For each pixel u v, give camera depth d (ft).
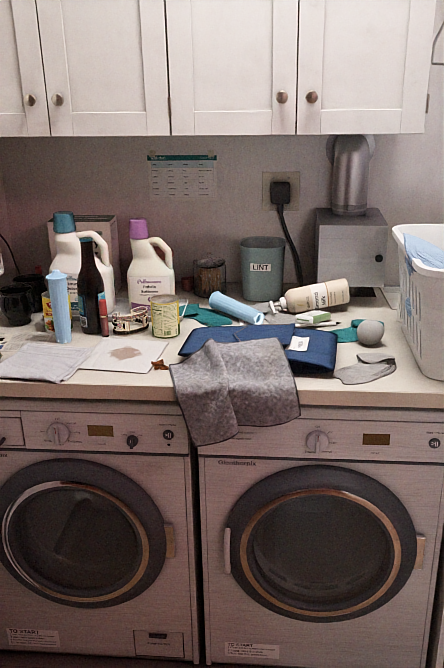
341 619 5.673
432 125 6.399
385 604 5.697
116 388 4.928
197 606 5.970
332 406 5.034
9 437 5.328
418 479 5.202
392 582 5.445
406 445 5.052
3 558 5.722
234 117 5.328
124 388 4.922
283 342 5.145
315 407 5.023
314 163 6.627
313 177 6.679
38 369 5.117
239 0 5.031
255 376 4.931
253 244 6.750
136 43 5.207
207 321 6.052
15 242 7.213
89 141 6.736
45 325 5.874
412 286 5.082
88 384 4.937
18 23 5.202
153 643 6.096
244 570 5.530
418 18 4.950
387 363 5.154
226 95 5.294
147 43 5.175
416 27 4.974
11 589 6.000
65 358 5.304
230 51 5.170
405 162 6.549
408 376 4.970
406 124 5.236
